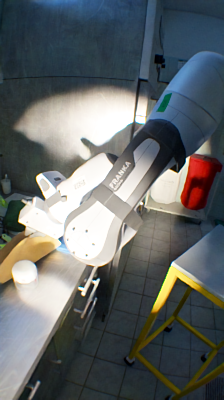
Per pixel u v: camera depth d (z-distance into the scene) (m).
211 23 1.769
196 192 2.401
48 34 0.631
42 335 0.368
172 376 0.936
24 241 0.520
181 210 2.625
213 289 0.515
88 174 0.379
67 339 0.686
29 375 0.298
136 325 1.280
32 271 0.458
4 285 0.468
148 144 0.272
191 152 0.305
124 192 0.284
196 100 0.266
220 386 0.834
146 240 2.193
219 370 0.514
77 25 0.594
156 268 1.817
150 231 2.354
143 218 2.602
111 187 0.291
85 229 0.299
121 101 0.682
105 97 0.690
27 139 0.847
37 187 0.937
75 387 0.855
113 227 0.294
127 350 1.100
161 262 1.895
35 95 0.753
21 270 0.450
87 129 0.759
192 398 0.794
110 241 0.298
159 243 2.163
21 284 0.448
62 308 0.439
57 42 0.639
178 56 2.082
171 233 2.354
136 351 0.899
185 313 1.376
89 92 0.697
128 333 1.216
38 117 0.791
